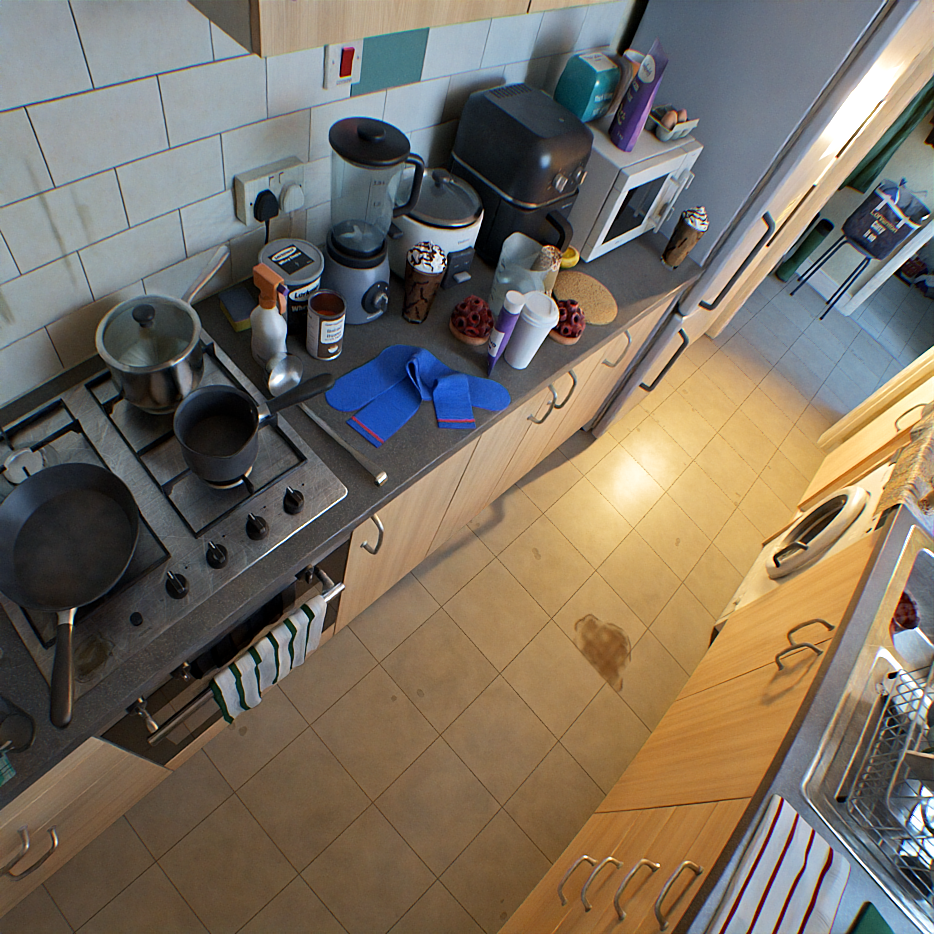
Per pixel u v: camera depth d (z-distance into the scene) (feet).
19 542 2.492
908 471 4.552
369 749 5.550
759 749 3.571
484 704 5.959
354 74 2.916
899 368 10.780
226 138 2.727
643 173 3.822
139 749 3.513
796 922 2.655
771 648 4.680
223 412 2.959
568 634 6.475
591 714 6.150
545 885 4.699
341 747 5.504
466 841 5.379
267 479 3.053
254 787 5.195
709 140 4.330
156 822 4.886
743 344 9.619
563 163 3.480
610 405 6.998
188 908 4.660
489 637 6.265
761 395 9.118
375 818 5.305
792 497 8.265
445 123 3.775
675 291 4.682
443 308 3.881
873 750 3.216
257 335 3.146
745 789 3.338
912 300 12.266
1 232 2.271
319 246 3.906
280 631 3.380
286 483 3.066
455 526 5.828
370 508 3.131
